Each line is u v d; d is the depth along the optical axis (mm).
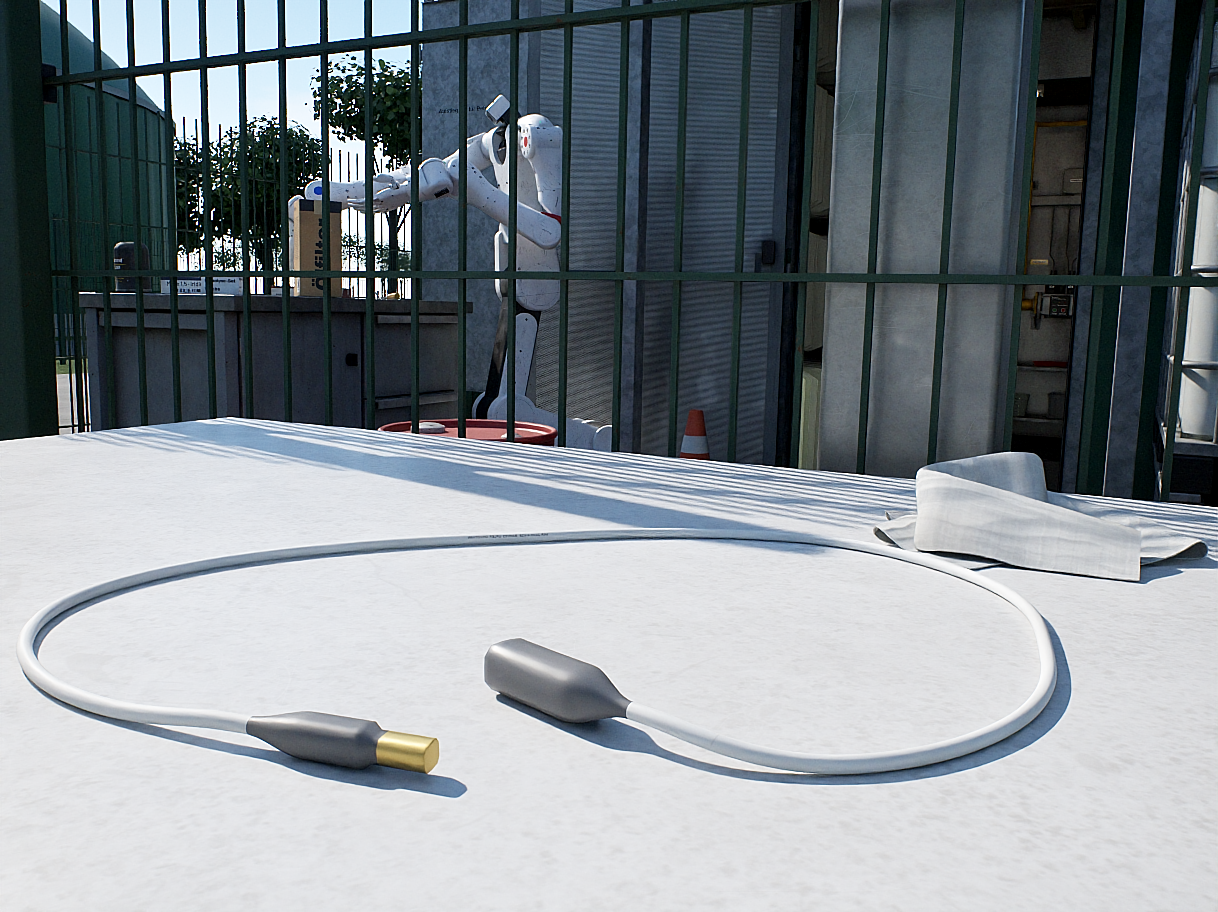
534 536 477
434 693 289
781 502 594
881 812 225
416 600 380
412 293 924
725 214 3863
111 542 458
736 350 798
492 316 4236
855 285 780
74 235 1113
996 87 721
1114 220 3422
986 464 522
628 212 2780
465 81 878
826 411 801
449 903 187
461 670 308
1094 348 689
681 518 542
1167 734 271
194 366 2804
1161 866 205
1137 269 2267
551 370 4072
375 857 202
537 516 538
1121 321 2293
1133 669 321
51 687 276
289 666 308
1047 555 451
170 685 290
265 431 866
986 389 748
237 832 210
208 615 356
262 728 246
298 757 243
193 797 225
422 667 310
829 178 4600
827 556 464
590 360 4036
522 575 419
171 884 191
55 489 582
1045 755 256
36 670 286
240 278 2840
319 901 187
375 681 297
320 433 861
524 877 196
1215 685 308
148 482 611
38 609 357
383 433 870
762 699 290
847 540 478
